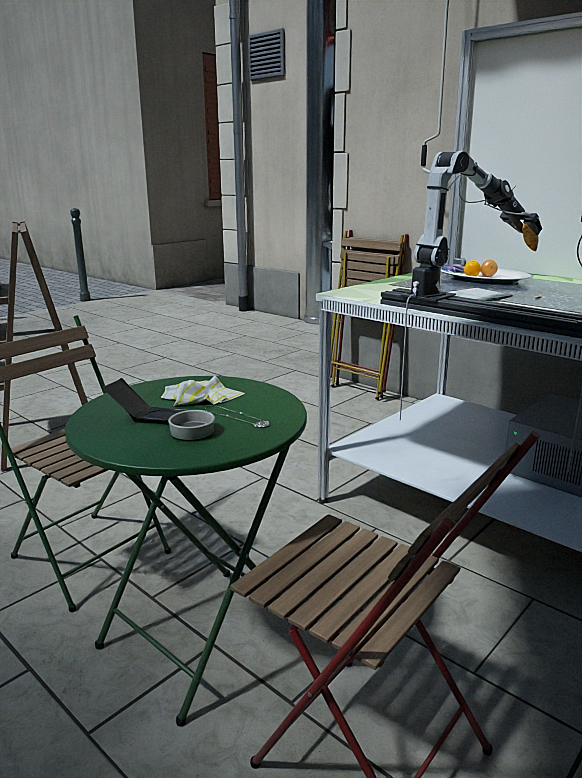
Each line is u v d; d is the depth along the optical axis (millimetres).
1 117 8430
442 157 1836
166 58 6370
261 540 2232
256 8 4941
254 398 1626
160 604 1907
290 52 4826
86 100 6917
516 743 1425
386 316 1972
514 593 1937
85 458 1321
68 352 2051
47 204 8151
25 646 1734
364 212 3517
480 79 2528
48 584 2000
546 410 2258
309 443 3024
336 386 3809
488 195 1981
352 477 2686
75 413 1536
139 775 1357
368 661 1073
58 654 1706
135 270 7110
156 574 2049
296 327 5227
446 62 2963
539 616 1834
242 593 1253
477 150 2616
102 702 1550
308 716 1508
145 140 6414
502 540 2218
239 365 4229
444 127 3058
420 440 2503
